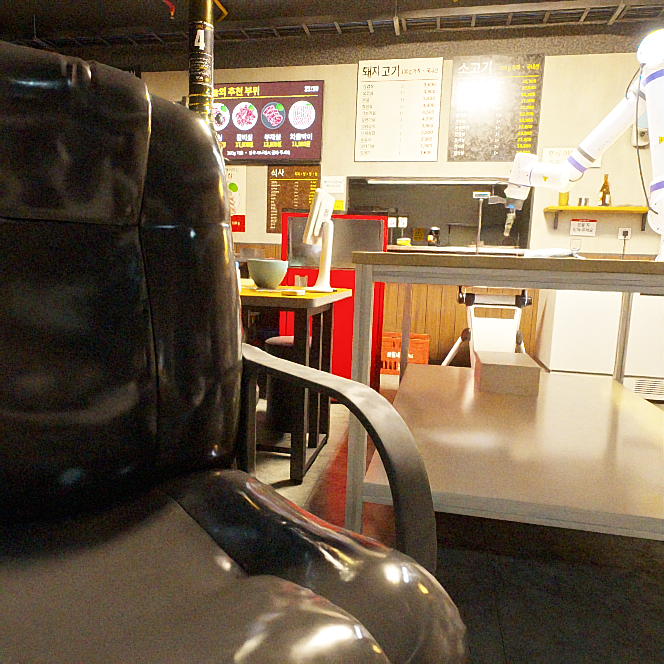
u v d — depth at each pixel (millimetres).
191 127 754
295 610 418
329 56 4217
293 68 4286
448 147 4116
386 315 4381
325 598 445
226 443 765
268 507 628
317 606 426
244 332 4217
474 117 4050
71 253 669
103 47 4596
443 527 1680
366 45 4149
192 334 716
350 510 1461
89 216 677
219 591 479
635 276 1235
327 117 4279
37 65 624
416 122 4141
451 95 4064
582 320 3429
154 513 655
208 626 408
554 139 3958
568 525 1339
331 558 505
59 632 447
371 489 1440
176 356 706
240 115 4362
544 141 3974
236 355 757
